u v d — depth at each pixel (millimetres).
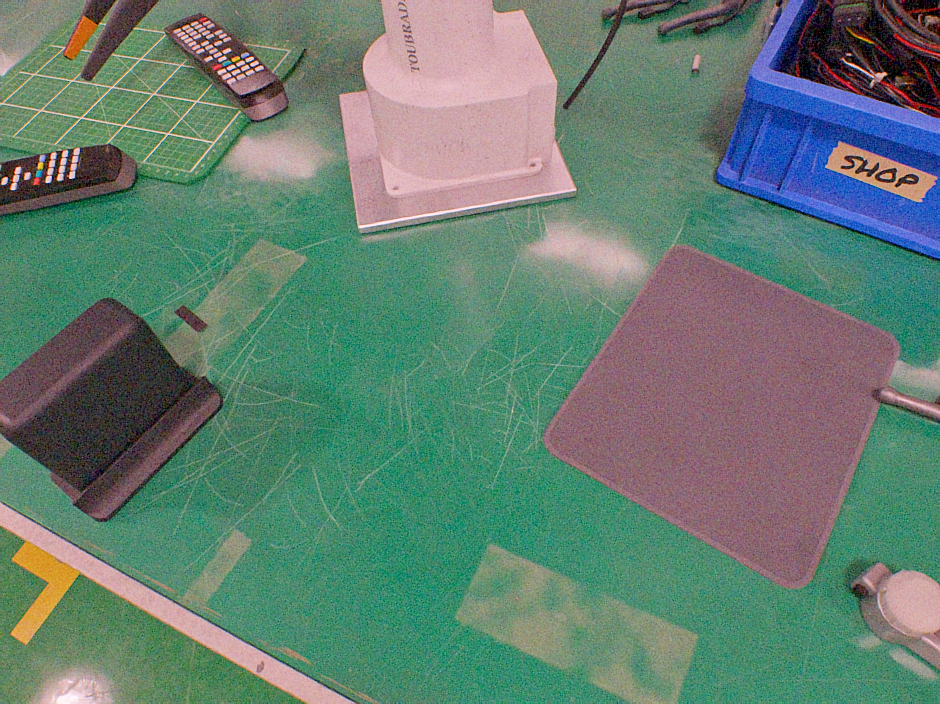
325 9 711
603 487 397
